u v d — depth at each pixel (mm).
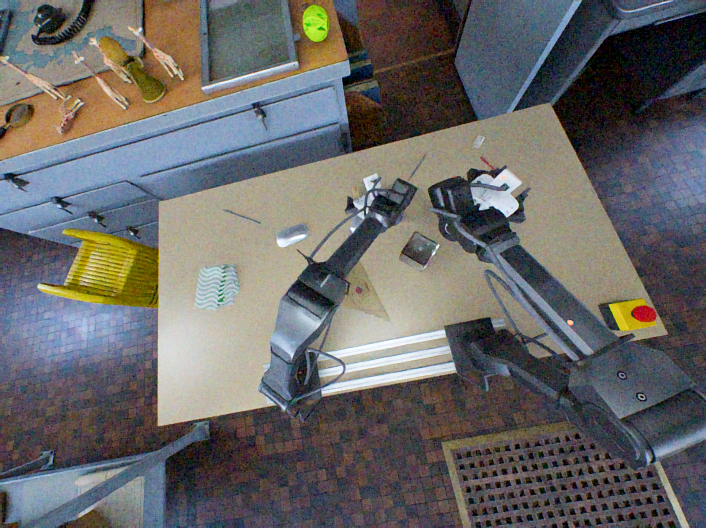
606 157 1542
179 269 850
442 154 826
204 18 783
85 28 870
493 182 427
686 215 1406
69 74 822
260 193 880
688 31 1277
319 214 831
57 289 873
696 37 1255
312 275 417
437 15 1983
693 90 1457
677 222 1403
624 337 258
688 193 1432
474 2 1471
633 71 1655
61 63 841
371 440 1342
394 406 1366
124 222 1255
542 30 1078
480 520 1195
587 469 1197
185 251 864
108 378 1615
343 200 832
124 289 962
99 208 1131
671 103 1570
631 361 249
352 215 497
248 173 1085
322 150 1040
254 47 741
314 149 1025
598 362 255
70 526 1066
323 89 792
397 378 665
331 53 704
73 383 1638
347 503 1288
